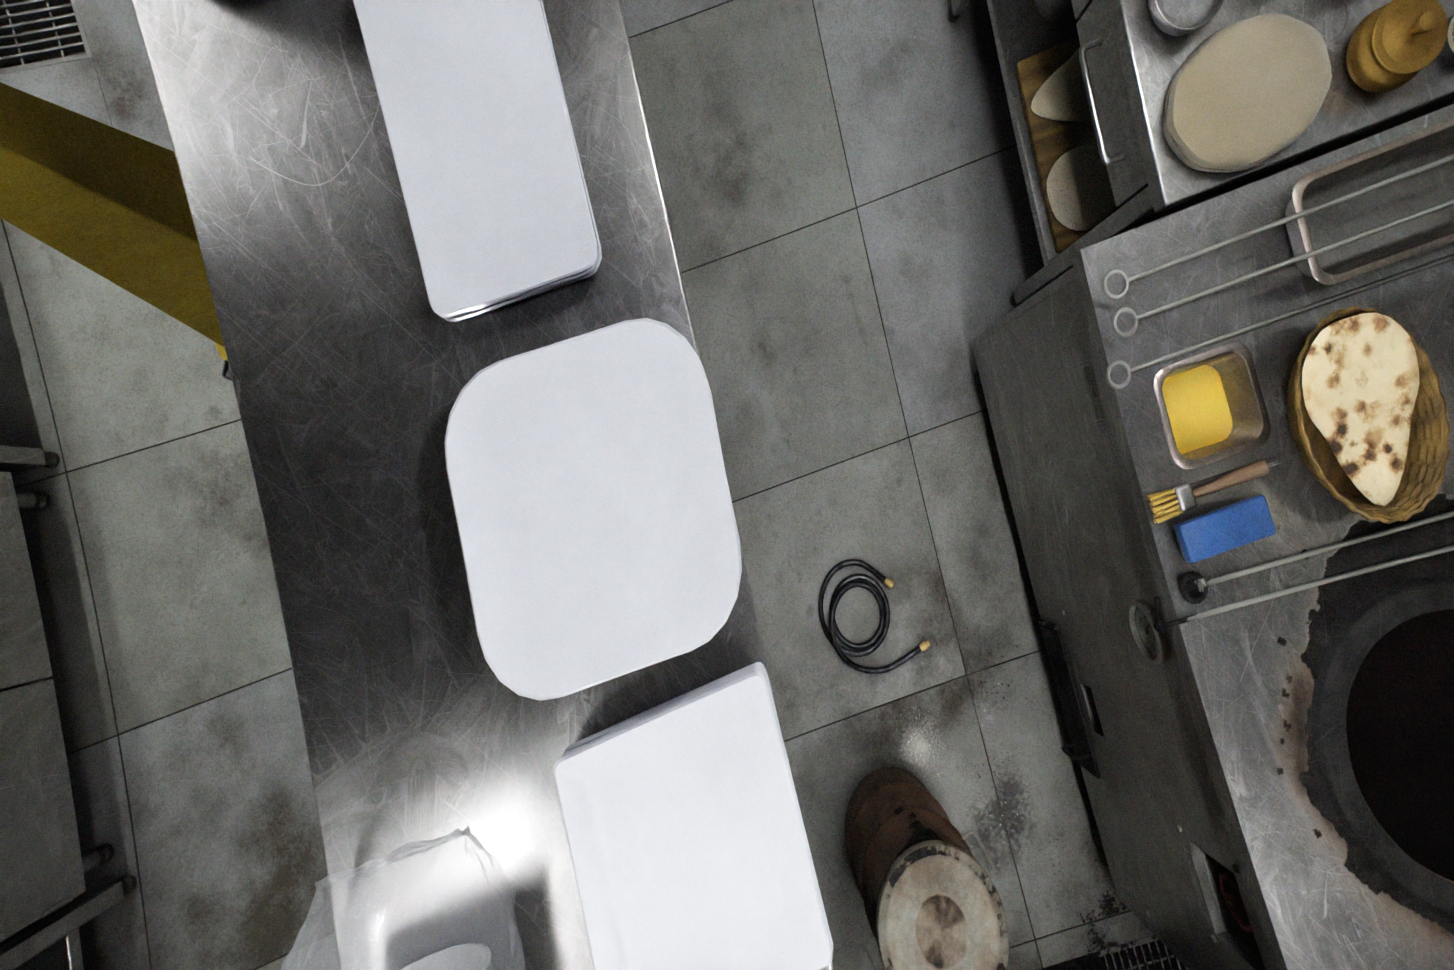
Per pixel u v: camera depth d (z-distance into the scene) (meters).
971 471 2.454
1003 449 2.289
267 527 0.892
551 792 0.879
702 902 0.812
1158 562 1.555
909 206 2.493
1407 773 1.979
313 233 0.908
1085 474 1.826
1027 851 2.402
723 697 0.813
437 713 0.883
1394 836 1.924
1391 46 1.567
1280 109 1.580
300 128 0.913
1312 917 1.518
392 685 0.884
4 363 2.461
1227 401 1.622
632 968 0.809
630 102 0.916
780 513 2.446
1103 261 1.573
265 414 0.898
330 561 0.891
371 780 0.880
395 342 0.902
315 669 0.885
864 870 2.051
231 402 2.457
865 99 2.508
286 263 0.906
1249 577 1.545
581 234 0.875
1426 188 1.578
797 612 2.432
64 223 1.740
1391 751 2.017
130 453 2.452
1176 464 1.554
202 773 2.408
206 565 2.435
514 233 0.878
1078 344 1.723
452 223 0.878
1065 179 2.164
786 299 2.478
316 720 0.882
